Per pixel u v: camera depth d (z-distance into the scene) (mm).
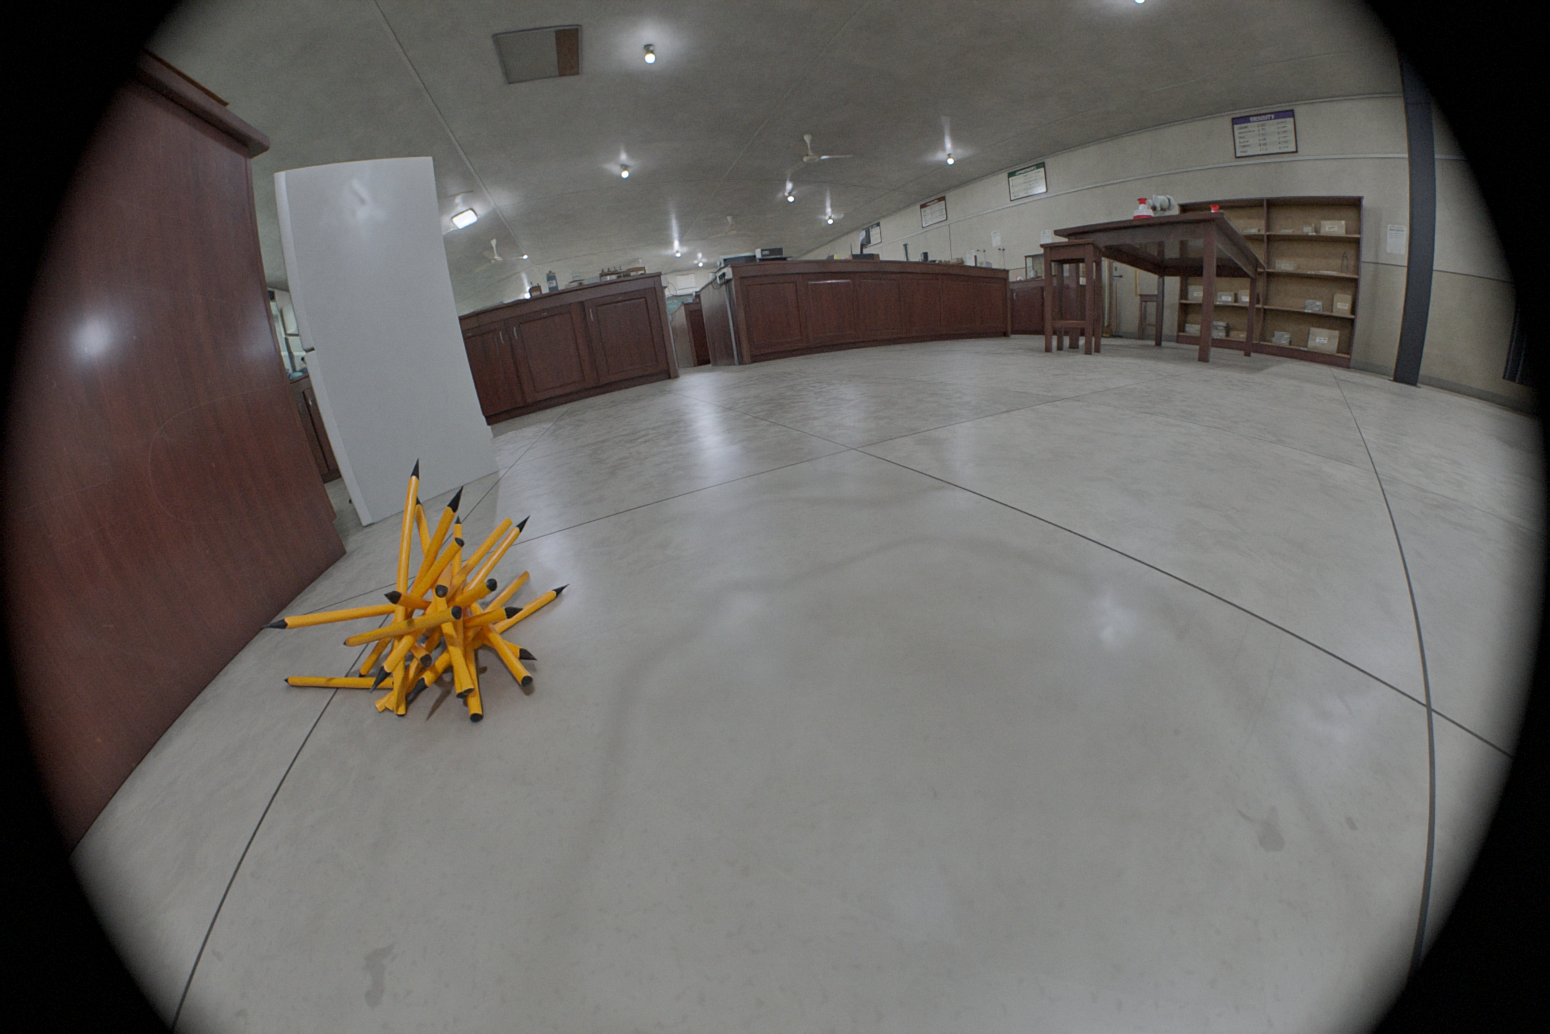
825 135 4359
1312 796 68
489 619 212
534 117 2769
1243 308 2963
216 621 228
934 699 174
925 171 5670
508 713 193
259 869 81
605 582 318
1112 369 1206
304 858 96
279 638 276
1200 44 1394
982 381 1061
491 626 231
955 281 4152
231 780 118
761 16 2091
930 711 168
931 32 2258
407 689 205
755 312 3418
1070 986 62
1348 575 143
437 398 733
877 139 4511
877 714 173
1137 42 1712
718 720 182
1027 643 192
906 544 308
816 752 160
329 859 100
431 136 2352
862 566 289
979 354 2036
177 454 197
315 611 327
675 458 664
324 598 356
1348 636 110
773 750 164
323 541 452
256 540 312
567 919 100
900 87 3202
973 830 116
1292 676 113
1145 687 145
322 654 249
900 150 4864
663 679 212
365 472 634
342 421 580
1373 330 1608
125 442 130
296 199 391
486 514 555
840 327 3788
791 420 818
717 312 3853
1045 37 2038
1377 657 90
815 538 339
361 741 167
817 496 423
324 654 249
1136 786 108
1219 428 474
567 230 6160
